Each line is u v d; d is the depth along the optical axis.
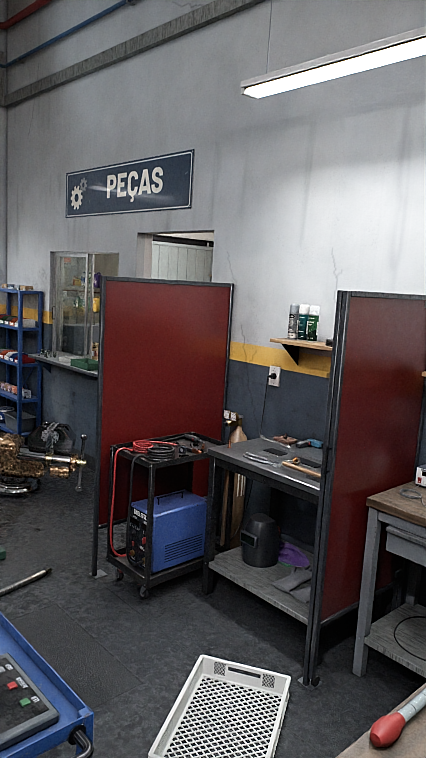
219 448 3.237
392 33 2.940
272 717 2.420
